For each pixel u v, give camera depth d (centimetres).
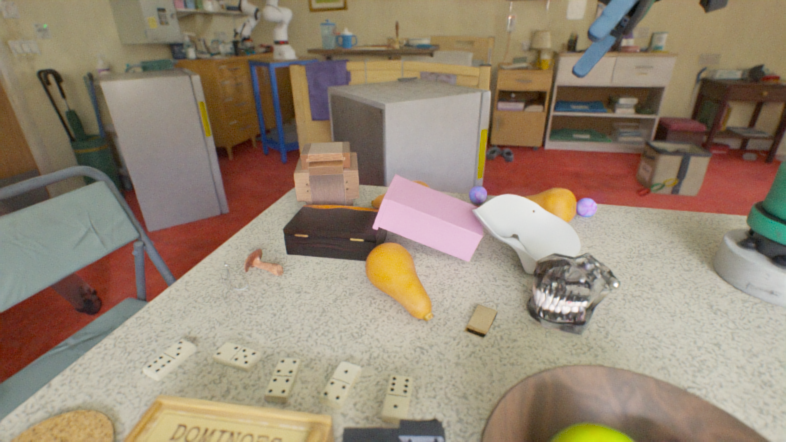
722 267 54.2
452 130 137.6
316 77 198.8
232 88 333.8
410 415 35.9
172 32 293.7
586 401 31.9
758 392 37.5
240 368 40.7
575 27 347.5
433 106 129.5
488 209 62.6
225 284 55.0
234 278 56.3
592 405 31.8
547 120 363.9
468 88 146.9
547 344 43.6
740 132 321.6
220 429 30.5
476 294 52.0
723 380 38.8
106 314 90.2
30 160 231.9
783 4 306.6
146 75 211.2
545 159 335.5
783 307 48.6
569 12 343.7
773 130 343.2
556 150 359.0
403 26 382.8
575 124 378.5
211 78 315.1
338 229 58.6
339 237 58.7
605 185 279.1
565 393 32.0
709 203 248.5
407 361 41.7
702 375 39.4
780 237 48.0
